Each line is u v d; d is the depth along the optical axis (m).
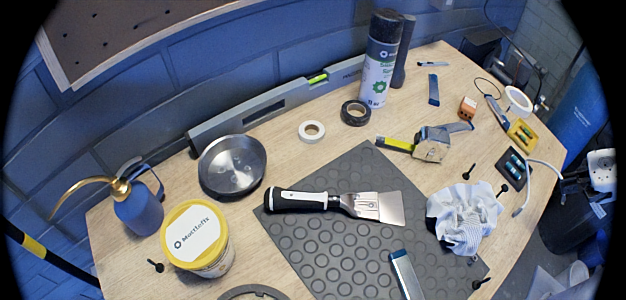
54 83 0.259
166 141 0.504
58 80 0.245
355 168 0.516
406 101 0.629
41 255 0.334
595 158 0.274
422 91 0.654
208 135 0.507
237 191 0.458
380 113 0.602
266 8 0.427
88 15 0.221
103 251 0.415
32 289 0.429
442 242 0.436
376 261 0.422
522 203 0.479
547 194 0.491
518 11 1.080
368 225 0.456
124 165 0.362
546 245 1.295
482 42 0.844
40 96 0.250
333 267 0.418
